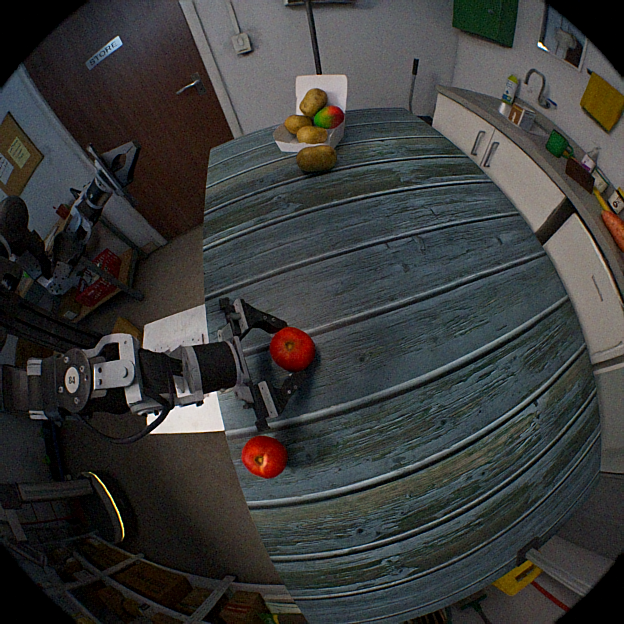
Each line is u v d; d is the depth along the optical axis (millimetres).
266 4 292
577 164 248
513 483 216
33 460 640
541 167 364
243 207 477
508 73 376
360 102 992
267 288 393
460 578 154
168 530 822
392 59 686
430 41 510
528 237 366
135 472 981
